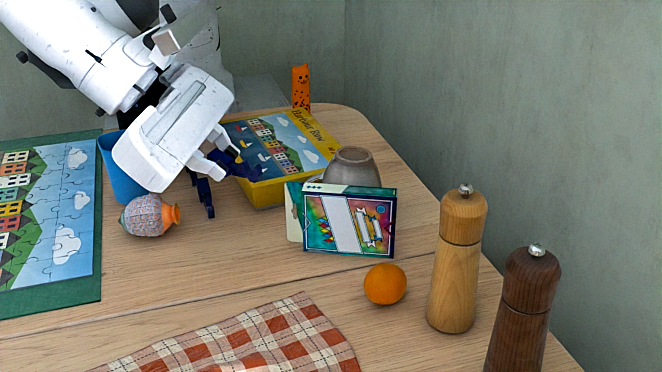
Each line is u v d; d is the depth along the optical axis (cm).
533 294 53.3
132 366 65.1
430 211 90.4
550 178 87.0
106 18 77.0
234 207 91.6
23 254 81.1
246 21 155.4
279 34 159.6
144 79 71.9
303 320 71.0
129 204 83.7
